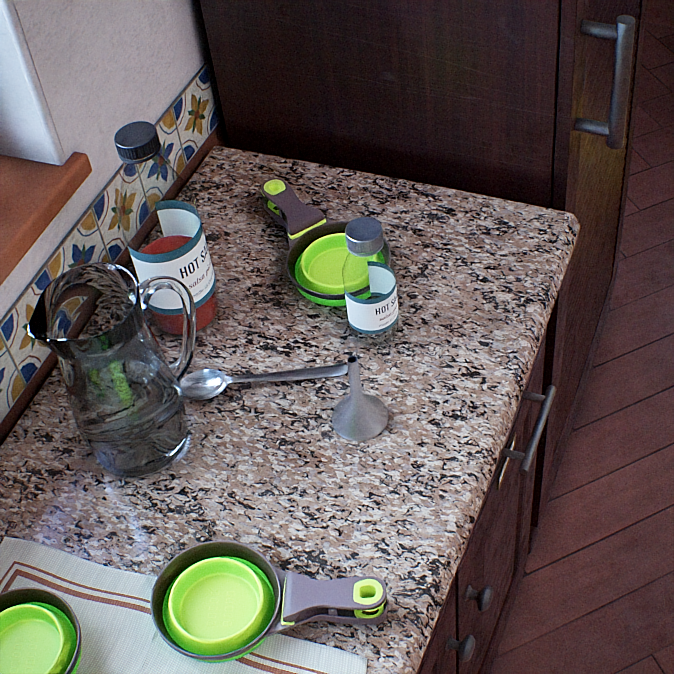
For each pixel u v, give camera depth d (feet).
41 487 3.545
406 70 4.135
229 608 3.163
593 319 6.704
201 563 3.209
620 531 6.516
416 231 4.207
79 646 3.029
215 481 3.499
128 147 3.352
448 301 3.939
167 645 3.108
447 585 3.213
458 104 4.161
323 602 3.028
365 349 3.822
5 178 3.764
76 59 3.696
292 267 4.071
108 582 3.271
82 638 3.145
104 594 3.243
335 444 3.555
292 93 4.458
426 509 3.350
